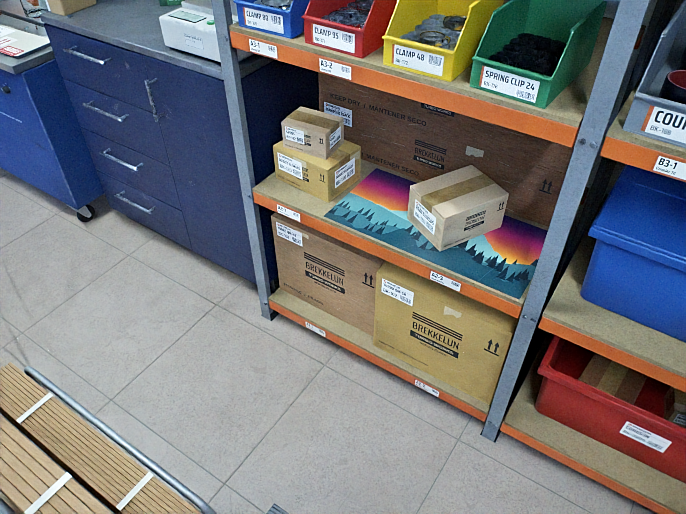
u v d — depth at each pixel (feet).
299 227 5.523
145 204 7.026
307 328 6.475
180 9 5.042
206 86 4.998
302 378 5.968
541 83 3.129
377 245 4.708
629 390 4.927
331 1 3.985
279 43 4.020
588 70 3.593
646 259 3.636
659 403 5.233
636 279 3.778
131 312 6.672
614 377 5.028
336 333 5.916
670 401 5.055
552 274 3.819
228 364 6.108
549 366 4.715
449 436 5.456
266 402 5.753
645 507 4.916
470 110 3.456
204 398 5.792
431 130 4.893
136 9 5.939
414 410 5.673
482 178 4.712
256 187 5.259
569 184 3.352
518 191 4.768
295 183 5.222
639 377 5.027
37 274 7.160
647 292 3.789
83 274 7.154
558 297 4.199
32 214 8.080
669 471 4.675
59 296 6.871
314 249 5.568
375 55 3.773
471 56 3.616
